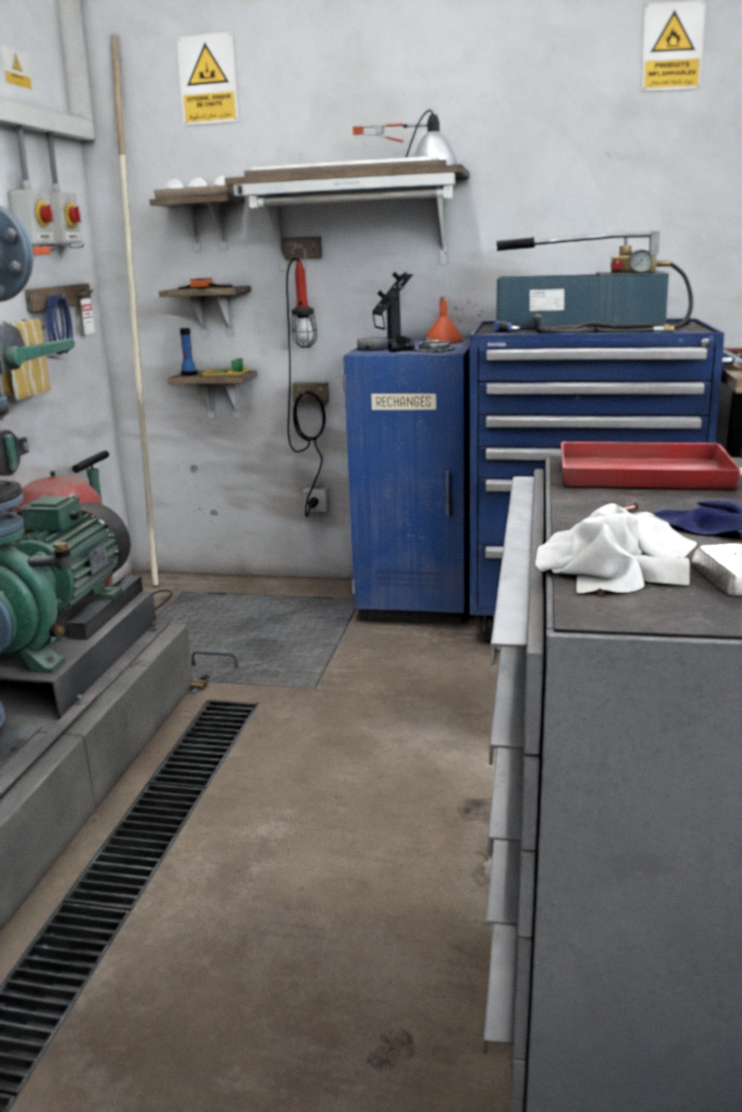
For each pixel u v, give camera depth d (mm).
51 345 1956
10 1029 1461
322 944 1616
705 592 861
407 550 2863
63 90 2922
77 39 2880
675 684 785
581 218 2836
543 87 2728
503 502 2587
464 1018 1444
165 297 3186
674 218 2783
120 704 2150
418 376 2669
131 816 2025
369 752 2236
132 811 2047
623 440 2462
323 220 2992
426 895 1731
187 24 2860
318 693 2544
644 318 2576
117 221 3125
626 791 830
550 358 2393
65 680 2063
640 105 2693
